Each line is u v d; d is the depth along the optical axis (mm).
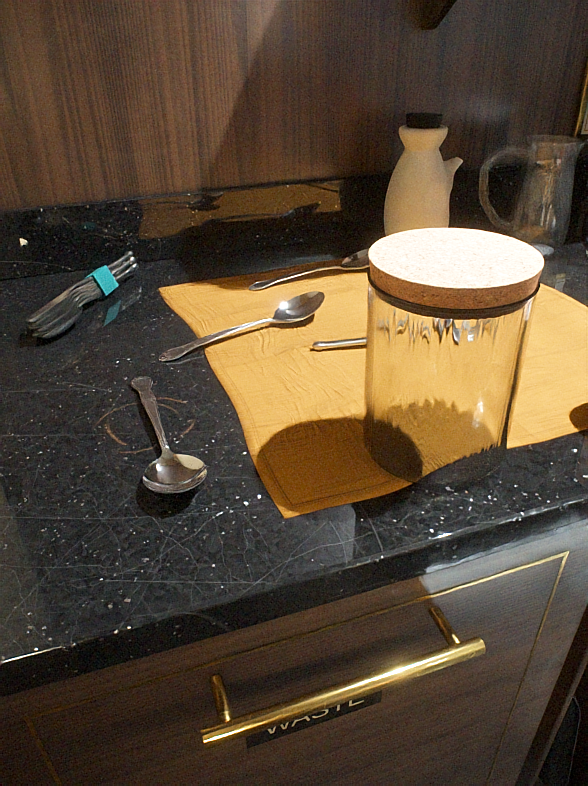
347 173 794
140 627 305
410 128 692
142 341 570
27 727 349
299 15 679
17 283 700
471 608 443
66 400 483
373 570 344
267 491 388
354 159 787
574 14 783
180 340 570
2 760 357
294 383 500
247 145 734
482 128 824
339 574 336
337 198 795
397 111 773
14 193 676
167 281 699
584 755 885
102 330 591
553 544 436
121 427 450
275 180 767
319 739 469
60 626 302
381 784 552
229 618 324
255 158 745
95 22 619
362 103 753
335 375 510
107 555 343
